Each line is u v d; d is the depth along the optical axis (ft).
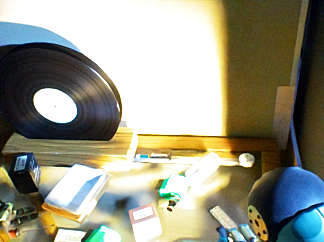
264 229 0.949
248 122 2.808
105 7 2.379
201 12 2.295
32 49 2.307
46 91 2.533
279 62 2.434
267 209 0.933
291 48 2.355
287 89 2.553
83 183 2.571
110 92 2.448
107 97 2.482
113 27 2.464
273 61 2.436
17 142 2.886
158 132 3.031
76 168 2.607
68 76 2.411
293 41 2.322
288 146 2.944
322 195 0.920
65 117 2.680
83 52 2.635
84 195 2.474
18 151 2.799
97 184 2.439
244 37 2.358
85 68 2.343
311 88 2.378
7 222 2.039
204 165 2.575
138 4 2.329
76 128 2.743
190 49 2.478
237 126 2.851
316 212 0.878
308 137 2.445
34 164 2.662
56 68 2.381
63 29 2.537
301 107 2.693
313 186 0.930
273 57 2.417
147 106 2.867
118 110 2.549
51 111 2.661
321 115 2.113
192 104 2.782
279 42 2.341
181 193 2.385
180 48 2.486
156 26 2.408
